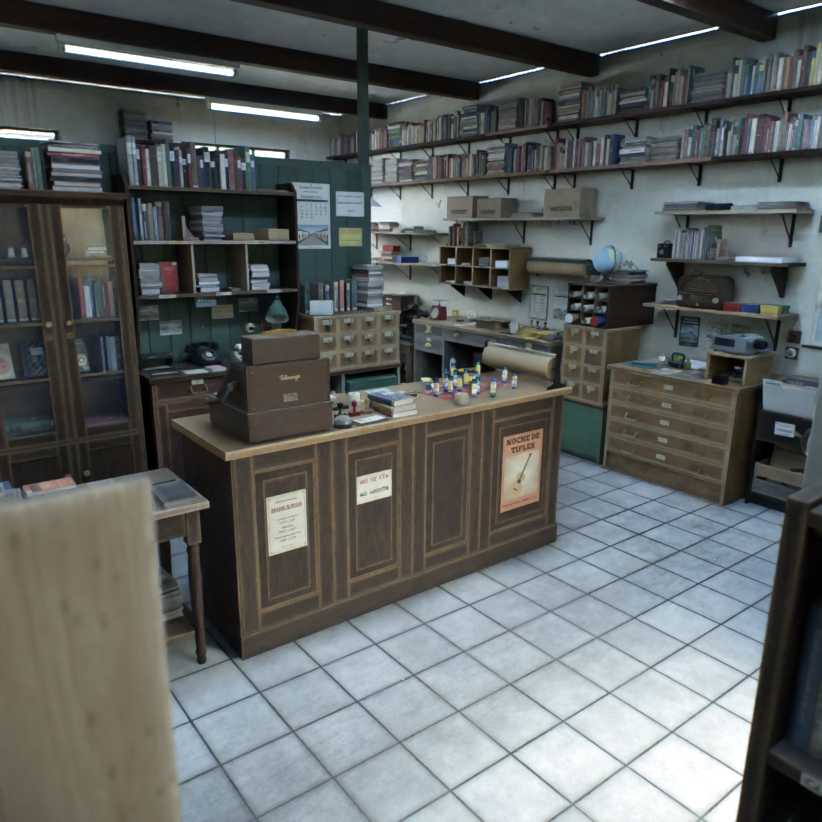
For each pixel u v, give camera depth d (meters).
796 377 4.711
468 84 6.739
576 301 5.631
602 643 3.148
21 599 0.380
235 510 2.835
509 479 3.818
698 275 5.107
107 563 0.405
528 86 6.343
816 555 0.930
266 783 2.334
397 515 3.384
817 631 0.936
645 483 5.164
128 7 4.592
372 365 5.125
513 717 2.663
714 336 4.725
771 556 4.013
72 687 0.408
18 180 3.627
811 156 4.557
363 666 2.966
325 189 5.041
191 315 4.641
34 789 0.407
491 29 4.984
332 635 3.190
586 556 3.992
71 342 3.881
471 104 6.946
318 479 3.047
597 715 2.678
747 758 0.997
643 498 4.872
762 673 0.959
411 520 3.436
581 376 5.583
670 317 5.557
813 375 4.764
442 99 7.267
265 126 8.245
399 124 7.566
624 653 3.074
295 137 8.501
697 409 4.766
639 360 5.475
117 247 3.922
